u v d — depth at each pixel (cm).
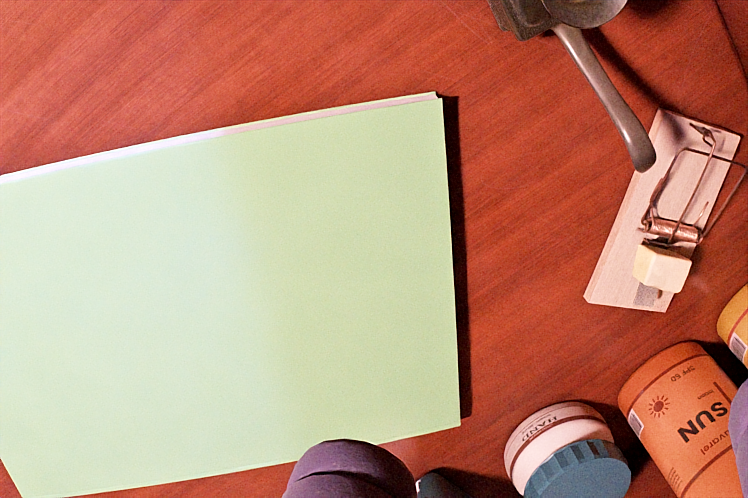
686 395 36.4
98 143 28.5
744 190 35.9
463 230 33.6
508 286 35.6
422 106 29.4
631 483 42.0
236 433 35.2
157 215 29.3
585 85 31.5
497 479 41.9
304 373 34.3
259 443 35.7
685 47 31.5
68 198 28.2
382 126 29.5
